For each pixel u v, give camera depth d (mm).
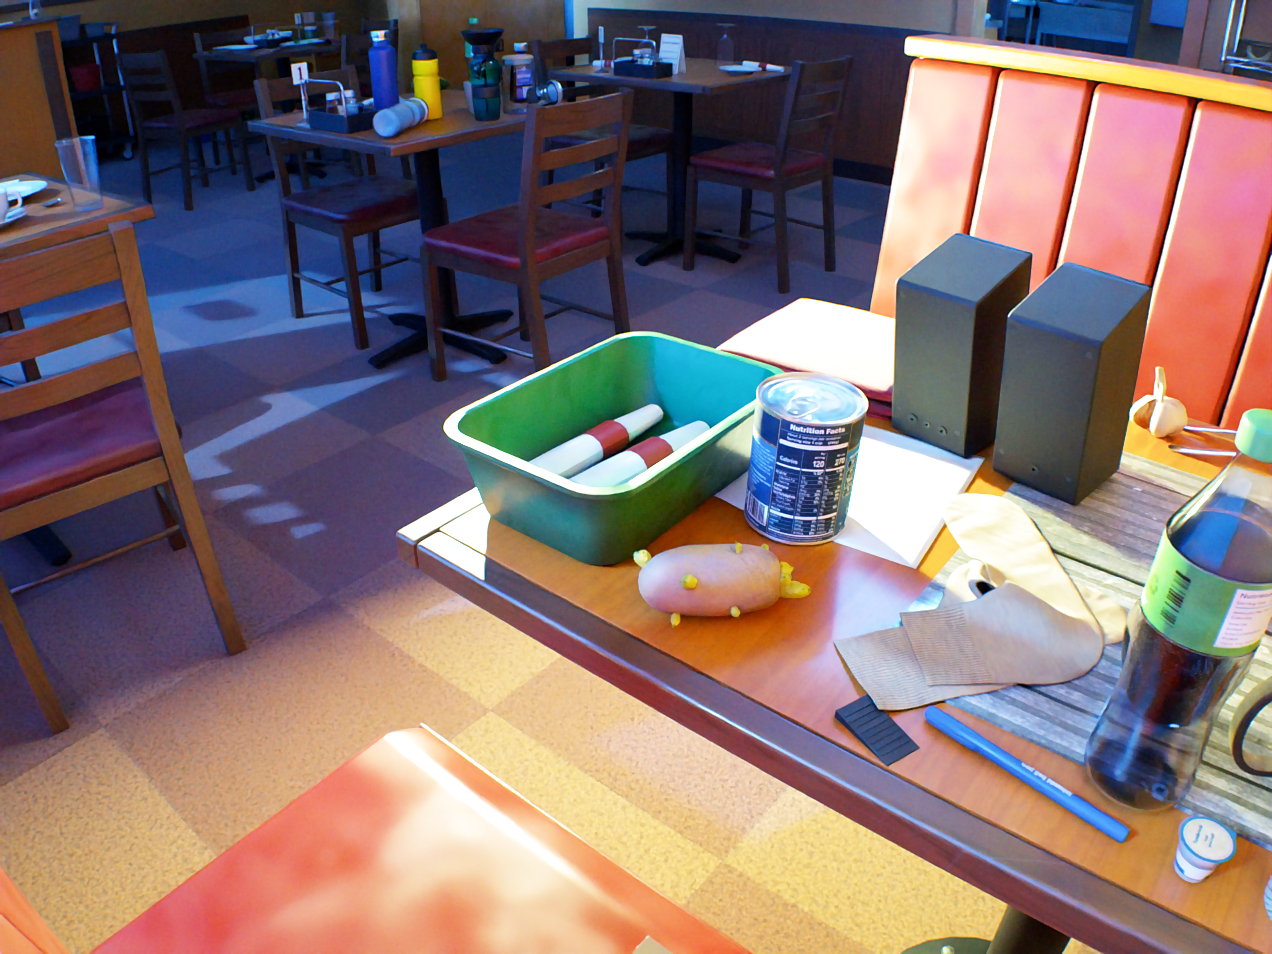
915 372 856
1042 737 561
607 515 679
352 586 1914
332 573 1952
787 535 744
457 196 4754
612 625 668
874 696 590
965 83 1367
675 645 646
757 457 735
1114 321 708
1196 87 1149
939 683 600
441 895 790
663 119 5780
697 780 1476
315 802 877
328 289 3013
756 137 5410
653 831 1388
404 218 2967
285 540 2057
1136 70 1192
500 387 2743
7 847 1307
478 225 2607
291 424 2545
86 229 1687
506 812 875
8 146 3836
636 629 661
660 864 1336
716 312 3274
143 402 1637
